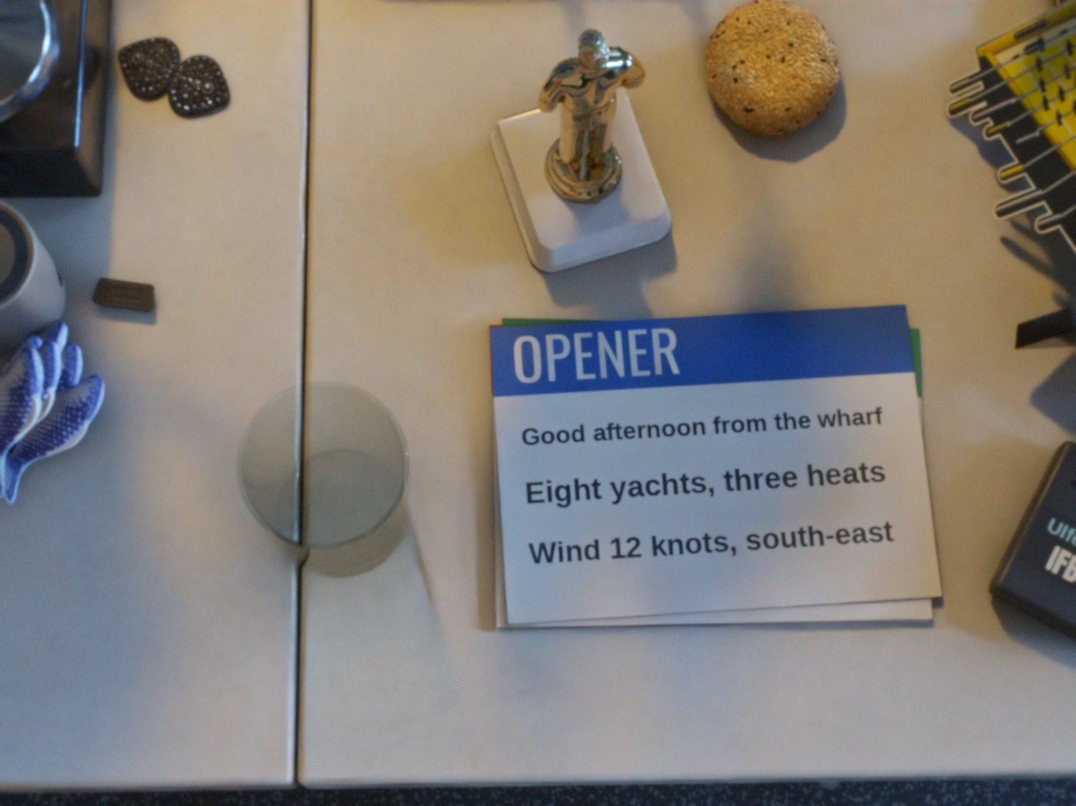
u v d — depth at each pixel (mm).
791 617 914
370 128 979
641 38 997
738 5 1003
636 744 899
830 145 983
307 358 947
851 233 971
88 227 961
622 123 958
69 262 956
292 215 966
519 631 912
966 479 938
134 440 933
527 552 918
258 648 907
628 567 917
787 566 919
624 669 909
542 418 936
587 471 929
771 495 928
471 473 932
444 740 898
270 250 960
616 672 908
